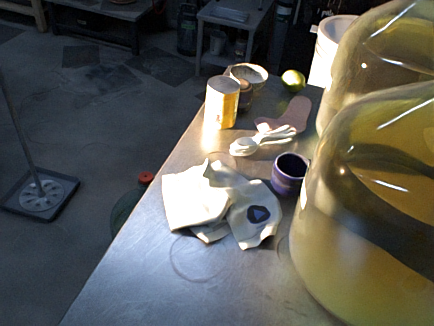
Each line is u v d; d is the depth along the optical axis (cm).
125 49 290.6
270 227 66.5
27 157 160.2
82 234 165.2
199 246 64.9
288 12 267.7
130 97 244.5
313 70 143.9
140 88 253.2
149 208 70.0
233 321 55.9
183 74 271.6
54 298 143.2
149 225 67.2
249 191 74.3
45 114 223.6
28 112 223.5
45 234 163.4
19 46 279.0
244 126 91.0
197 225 66.0
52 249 158.4
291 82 100.6
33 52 274.5
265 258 64.4
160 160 204.0
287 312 57.7
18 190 179.3
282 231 69.0
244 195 71.8
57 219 169.7
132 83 256.8
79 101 236.2
